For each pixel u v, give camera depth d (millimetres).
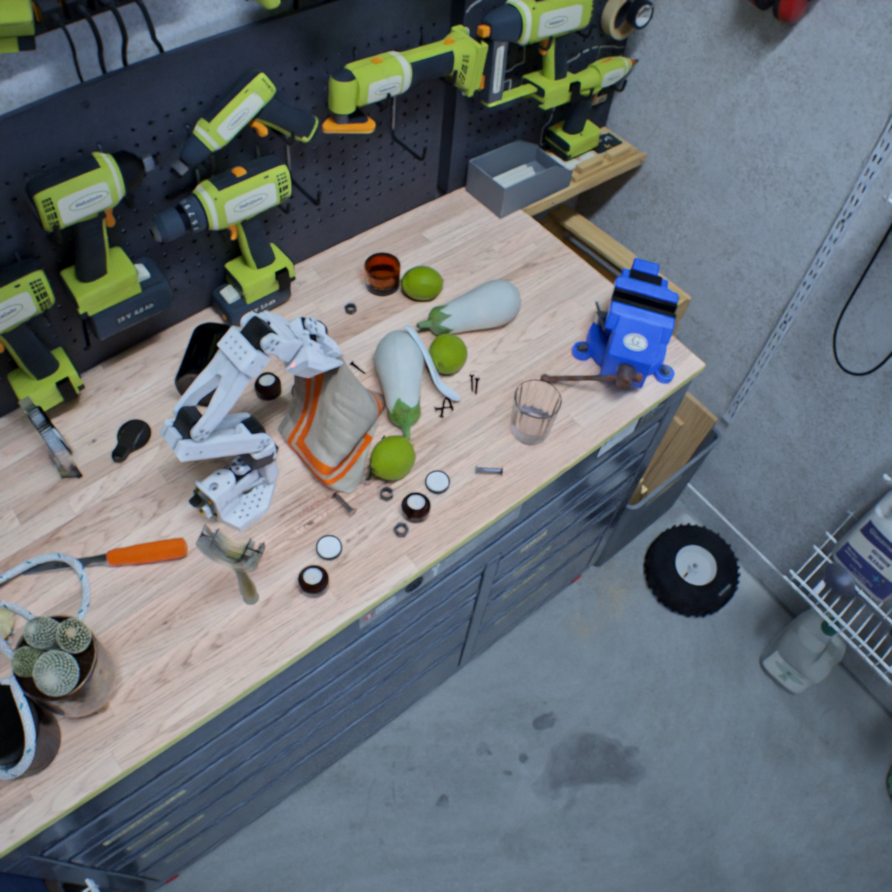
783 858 1655
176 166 994
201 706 915
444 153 1430
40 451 1095
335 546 1045
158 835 1173
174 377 1192
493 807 1693
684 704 1863
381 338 1270
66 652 830
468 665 1883
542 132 1549
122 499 1065
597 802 1714
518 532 1274
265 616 990
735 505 2020
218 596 999
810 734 1834
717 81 1408
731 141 1459
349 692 1292
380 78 1069
